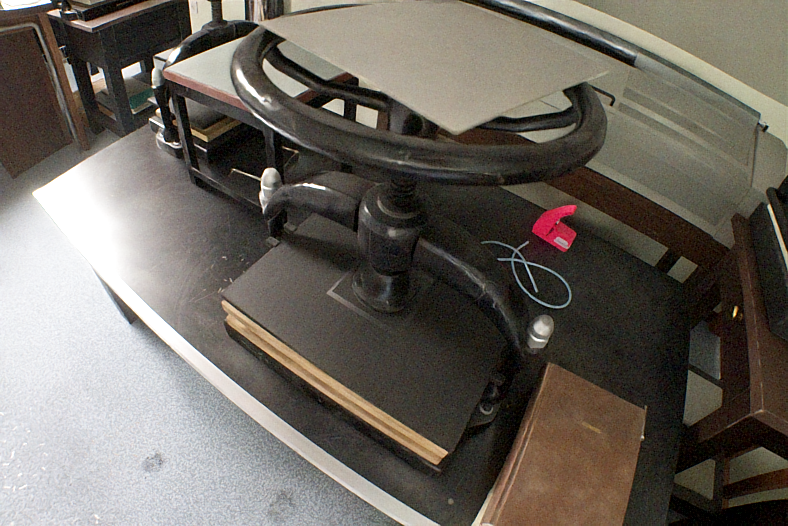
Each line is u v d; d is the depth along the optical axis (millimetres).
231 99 653
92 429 985
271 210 607
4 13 1175
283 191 560
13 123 1521
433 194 1008
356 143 235
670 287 902
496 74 325
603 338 771
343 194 498
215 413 1110
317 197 520
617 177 1059
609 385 697
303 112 245
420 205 478
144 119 2113
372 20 386
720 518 800
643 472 581
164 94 873
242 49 309
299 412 600
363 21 380
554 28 1079
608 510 462
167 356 1203
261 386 619
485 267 464
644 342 776
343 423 599
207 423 1085
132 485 911
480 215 974
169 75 703
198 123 912
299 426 585
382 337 553
